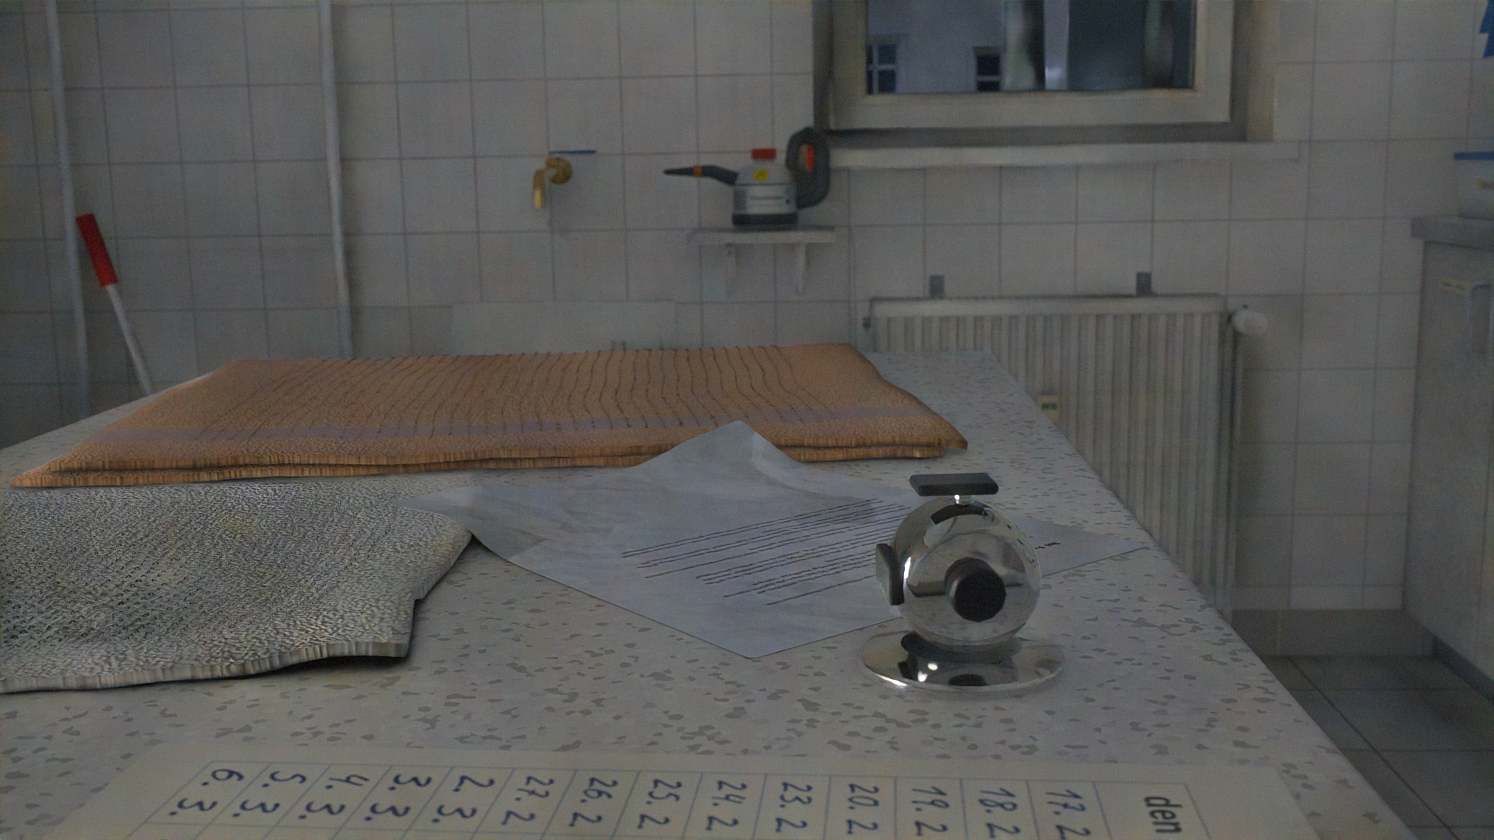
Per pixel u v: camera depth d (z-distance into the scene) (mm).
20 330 3102
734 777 378
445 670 494
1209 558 2942
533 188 2768
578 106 2969
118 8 2977
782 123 2956
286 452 808
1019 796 364
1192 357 2876
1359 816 375
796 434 840
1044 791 366
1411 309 2962
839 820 352
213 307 3075
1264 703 451
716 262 3010
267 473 798
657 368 1121
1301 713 443
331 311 3064
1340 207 2934
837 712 451
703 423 889
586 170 2990
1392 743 2635
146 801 370
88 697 475
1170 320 2870
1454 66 2878
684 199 2991
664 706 458
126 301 3081
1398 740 2647
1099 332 2880
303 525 679
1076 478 763
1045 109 3093
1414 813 2359
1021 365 2893
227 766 391
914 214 2975
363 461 801
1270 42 2933
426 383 1061
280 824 356
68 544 654
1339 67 2888
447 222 3021
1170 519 2932
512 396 1002
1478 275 2689
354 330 3069
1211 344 2868
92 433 944
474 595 578
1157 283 2976
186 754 399
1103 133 3115
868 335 3022
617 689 474
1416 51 2876
